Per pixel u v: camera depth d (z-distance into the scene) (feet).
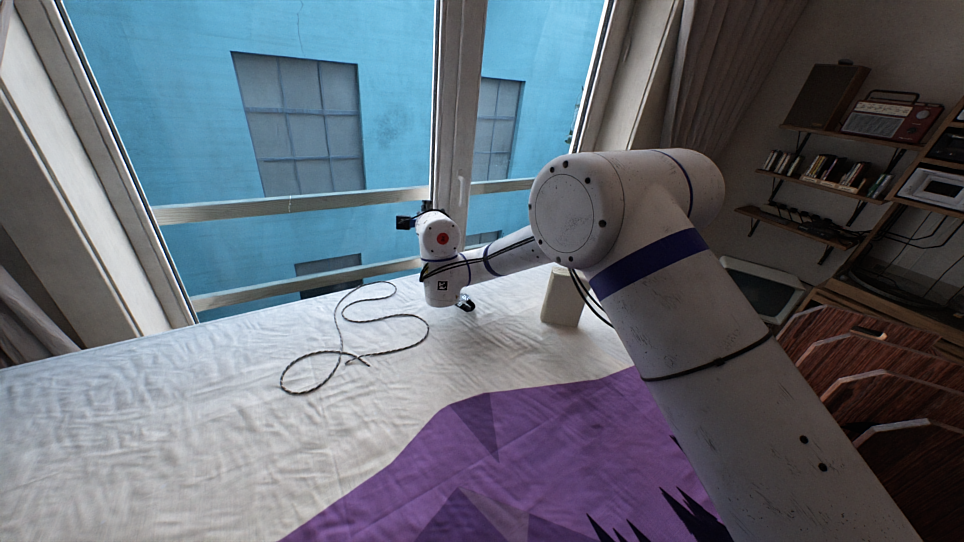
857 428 2.124
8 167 2.290
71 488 1.751
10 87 2.198
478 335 3.061
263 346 2.693
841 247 5.339
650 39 4.913
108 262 2.921
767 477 0.882
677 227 1.102
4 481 1.747
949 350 4.124
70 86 2.699
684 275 1.039
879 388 2.003
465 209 5.218
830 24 5.482
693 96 5.358
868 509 0.820
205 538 1.633
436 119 4.402
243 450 1.999
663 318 1.042
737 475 0.926
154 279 3.641
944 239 4.894
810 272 6.242
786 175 5.838
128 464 1.873
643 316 1.083
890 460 1.814
